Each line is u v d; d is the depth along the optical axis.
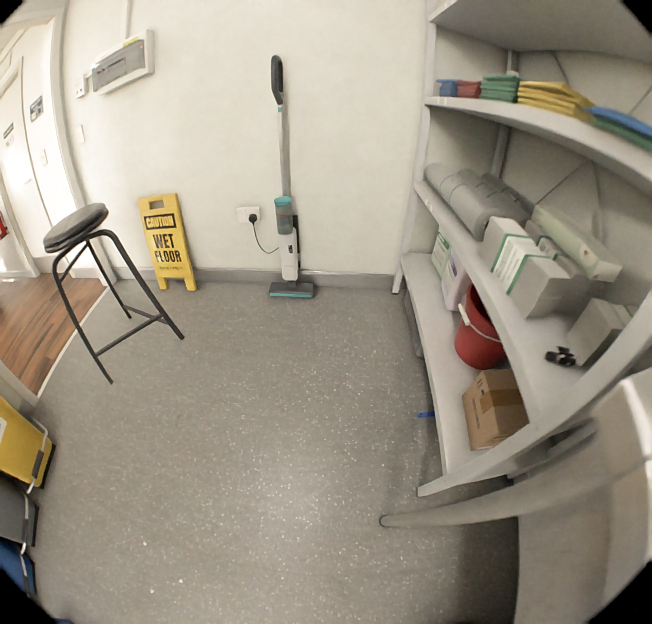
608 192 0.372
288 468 0.790
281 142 0.950
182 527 0.571
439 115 0.864
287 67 0.781
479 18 0.381
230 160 1.069
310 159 1.060
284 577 0.482
